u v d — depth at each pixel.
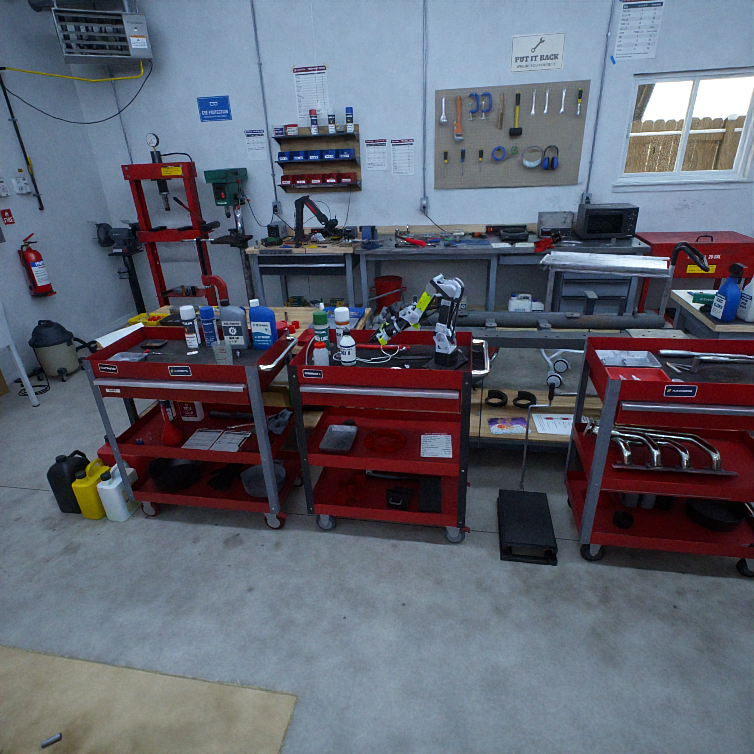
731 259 3.743
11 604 2.046
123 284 5.380
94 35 4.010
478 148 4.222
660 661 1.705
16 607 2.031
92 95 4.633
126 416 3.488
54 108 4.406
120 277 4.966
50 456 3.059
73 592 2.089
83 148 4.752
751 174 3.970
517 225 4.410
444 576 2.080
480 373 1.857
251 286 4.992
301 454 2.136
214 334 2.304
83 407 3.644
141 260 5.305
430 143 4.294
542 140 4.109
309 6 4.010
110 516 2.475
